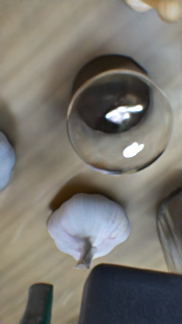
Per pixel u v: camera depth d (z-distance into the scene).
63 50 0.306
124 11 0.297
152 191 0.358
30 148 0.337
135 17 0.299
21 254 0.379
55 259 0.383
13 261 0.382
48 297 0.233
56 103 0.323
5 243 0.374
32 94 0.319
